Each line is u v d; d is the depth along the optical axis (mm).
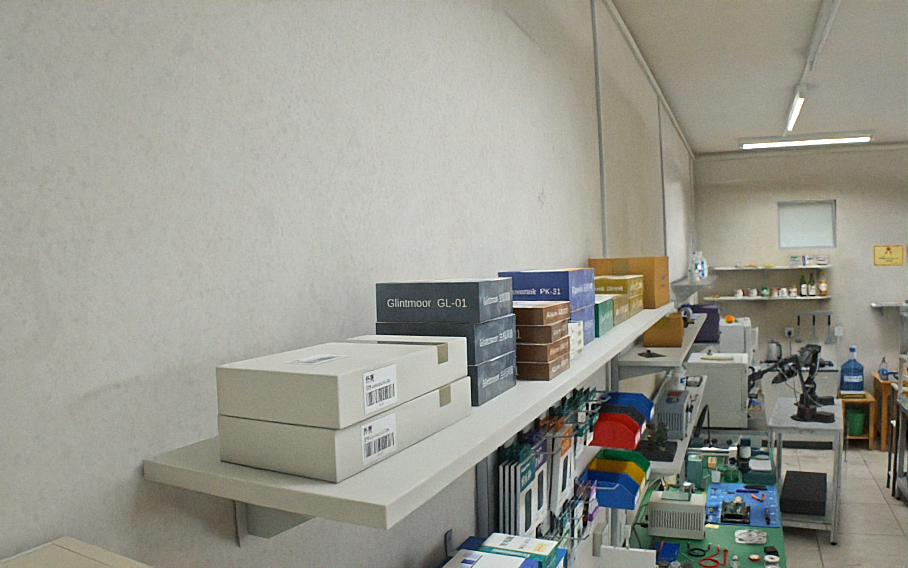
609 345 1140
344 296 808
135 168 524
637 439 1812
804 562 3659
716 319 4344
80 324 472
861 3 2511
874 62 3346
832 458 5550
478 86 1231
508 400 727
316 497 439
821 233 6374
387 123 915
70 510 451
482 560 899
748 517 2685
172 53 559
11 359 417
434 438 578
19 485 415
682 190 5373
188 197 579
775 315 6482
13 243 422
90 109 482
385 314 741
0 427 406
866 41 2998
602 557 1826
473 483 1162
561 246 1740
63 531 444
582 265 1955
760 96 4217
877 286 6048
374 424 504
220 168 617
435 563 1014
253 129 661
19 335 424
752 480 3125
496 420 637
